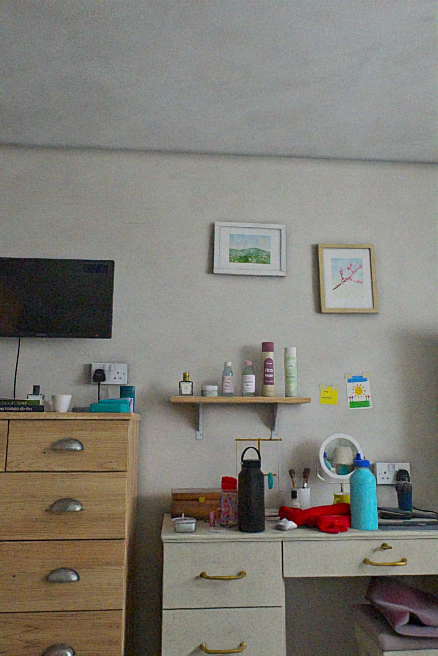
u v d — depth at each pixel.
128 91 1.960
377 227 2.414
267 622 1.656
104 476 1.686
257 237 2.333
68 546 1.640
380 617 1.783
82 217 2.307
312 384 2.256
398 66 1.819
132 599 1.967
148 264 2.293
